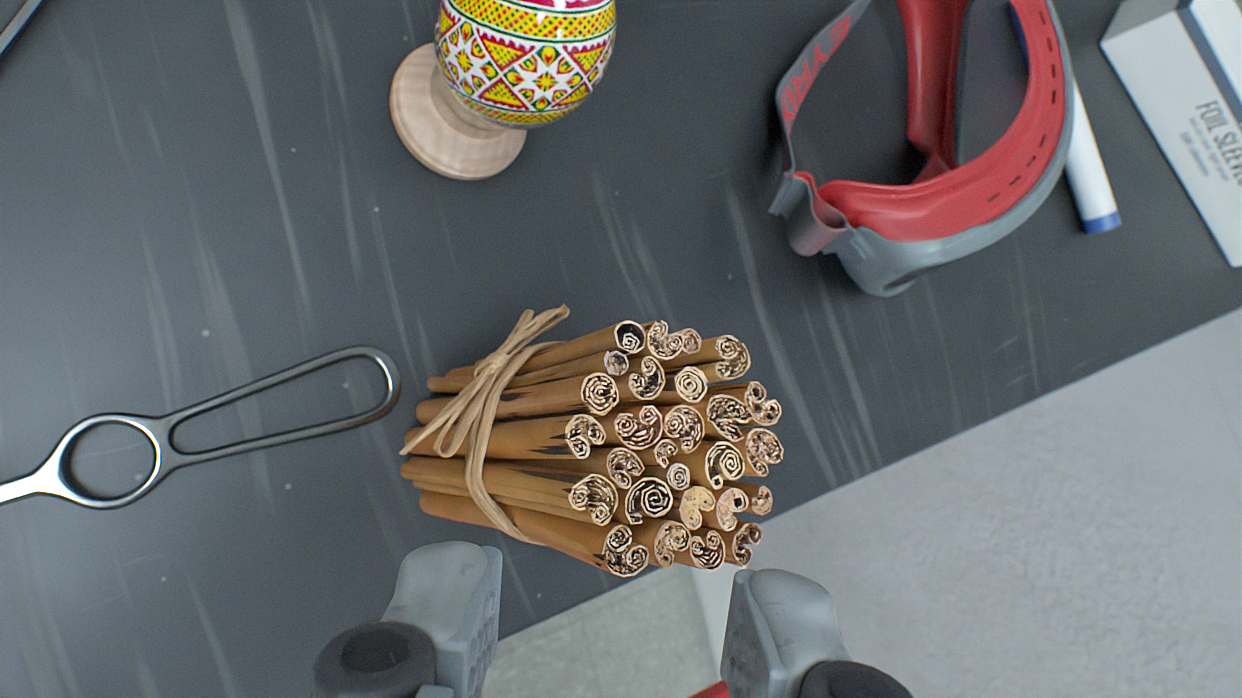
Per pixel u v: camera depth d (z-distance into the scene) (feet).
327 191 0.714
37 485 0.555
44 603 0.566
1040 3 1.000
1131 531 2.381
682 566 4.386
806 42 1.084
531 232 0.818
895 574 3.209
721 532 0.505
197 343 0.642
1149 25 1.452
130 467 0.605
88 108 0.624
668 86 0.944
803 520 3.615
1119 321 1.421
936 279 1.162
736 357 0.519
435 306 0.752
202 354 0.642
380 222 0.736
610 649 4.081
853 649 3.507
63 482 0.563
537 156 0.835
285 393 0.671
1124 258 1.463
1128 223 1.489
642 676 4.157
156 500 0.611
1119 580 2.442
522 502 0.523
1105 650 2.525
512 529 0.548
